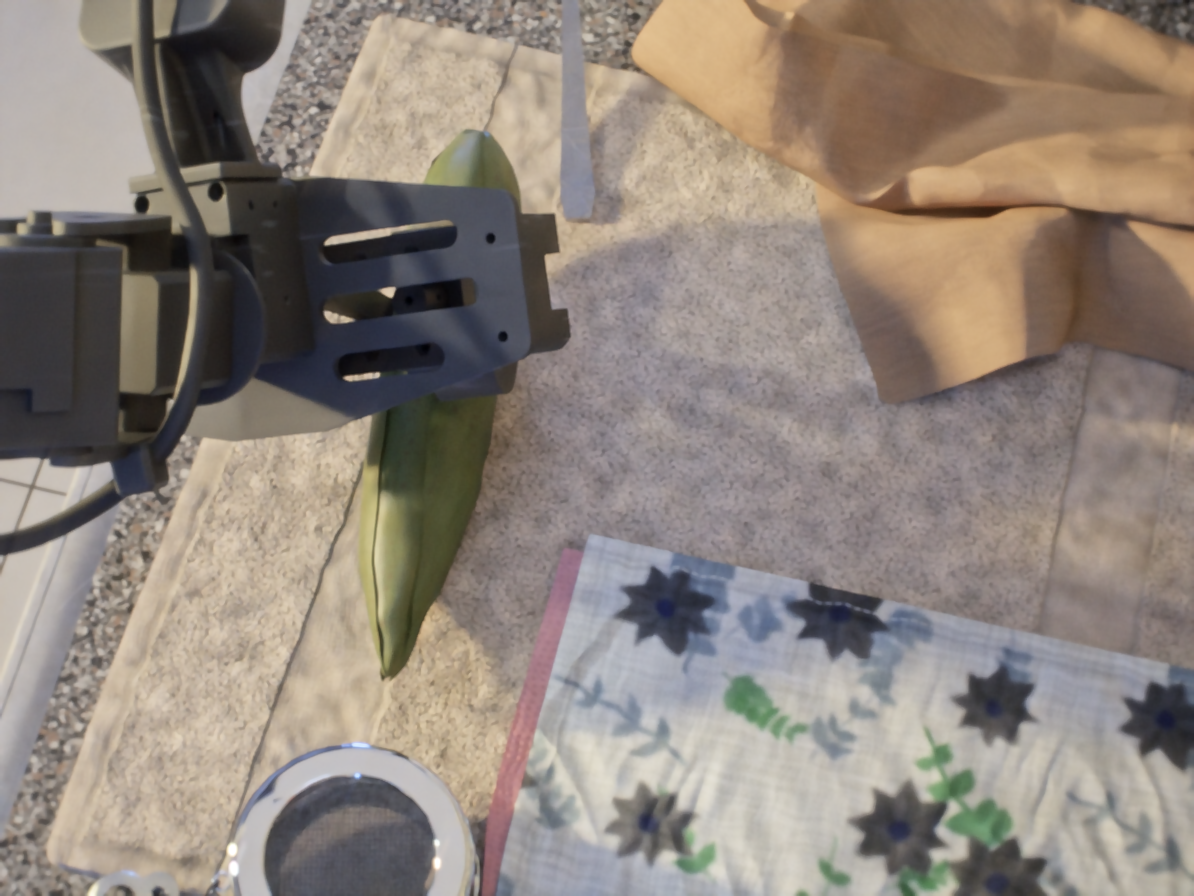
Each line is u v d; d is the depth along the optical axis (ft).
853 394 2.619
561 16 2.874
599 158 2.758
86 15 2.169
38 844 2.382
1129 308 2.650
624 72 2.816
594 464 2.576
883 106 2.708
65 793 2.393
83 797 2.392
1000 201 2.636
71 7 6.656
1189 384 2.633
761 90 2.670
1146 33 2.801
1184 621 2.498
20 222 1.947
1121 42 2.807
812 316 2.664
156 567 2.512
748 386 2.622
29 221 1.936
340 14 2.871
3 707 2.451
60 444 1.914
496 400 2.610
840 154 2.688
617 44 2.855
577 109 2.771
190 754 2.415
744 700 2.444
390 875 2.254
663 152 2.764
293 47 2.847
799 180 2.748
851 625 2.484
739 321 2.659
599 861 2.361
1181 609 2.504
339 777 2.288
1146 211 2.564
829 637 2.477
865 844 2.373
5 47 6.589
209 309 2.023
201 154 2.176
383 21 2.848
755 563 2.524
